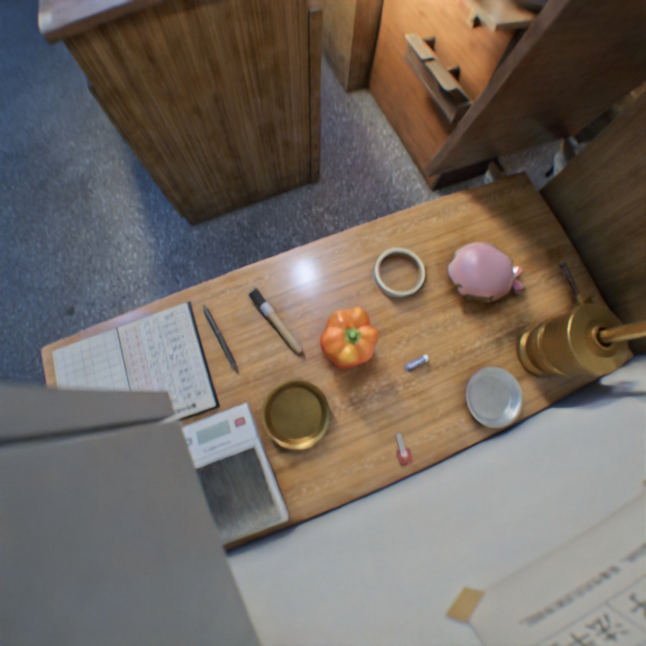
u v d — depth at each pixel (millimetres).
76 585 65
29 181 1619
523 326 517
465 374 498
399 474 463
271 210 1557
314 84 1040
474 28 925
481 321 519
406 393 492
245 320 519
